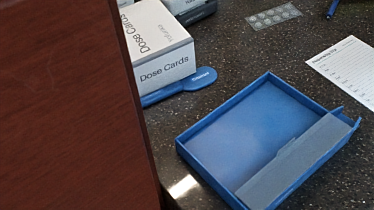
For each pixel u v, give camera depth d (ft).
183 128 1.733
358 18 2.160
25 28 0.670
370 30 2.087
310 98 1.803
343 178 1.524
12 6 0.633
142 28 1.828
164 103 1.840
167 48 1.720
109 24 0.778
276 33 2.127
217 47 2.083
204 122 1.658
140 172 1.217
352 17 2.169
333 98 1.794
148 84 1.804
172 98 1.858
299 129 1.631
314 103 1.659
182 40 1.747
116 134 1.015
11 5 0.632
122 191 1.216
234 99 1.724
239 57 2.020
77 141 0.932
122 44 0.925
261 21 2.201
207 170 1.470
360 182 1.510
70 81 0.803
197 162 1.502
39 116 0.808
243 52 2.043
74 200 1.076
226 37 2.133
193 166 1.571
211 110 1.793
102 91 0.882
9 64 0.692
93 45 0.784
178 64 1.816
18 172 0.870
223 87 1.885
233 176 1.501
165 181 1.561
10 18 0.643
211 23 2.224
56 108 0.824
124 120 1.000
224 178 1.498
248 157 1.554
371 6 2.220
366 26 2.111
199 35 2.160
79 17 0.724
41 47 0.711
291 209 1.452
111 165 1.088
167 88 1.852
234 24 2.204
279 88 1.792
